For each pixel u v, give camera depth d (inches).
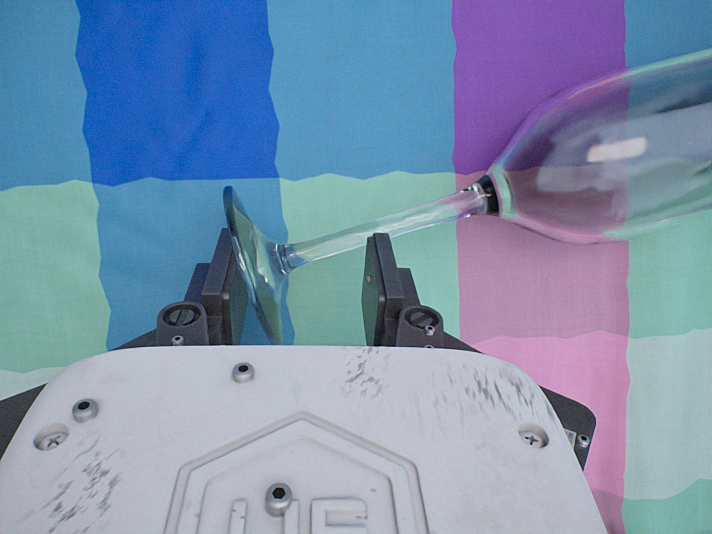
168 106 7.82
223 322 5.72
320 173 8.13
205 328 5.14
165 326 5.13
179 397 3.65
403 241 8.37
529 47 8.23
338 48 7.96
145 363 3.91
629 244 8.57
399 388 3.84
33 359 8.02
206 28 7.75
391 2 7.96
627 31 8.36
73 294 7.97
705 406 9.16
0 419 4.42
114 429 3.41
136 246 7.99
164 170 7.91
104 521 2.88
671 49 8.45
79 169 7.79
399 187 8.27
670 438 8.67
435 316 5.60
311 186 8.14
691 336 8.66
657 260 8.45
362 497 3.13
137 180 7.89
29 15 7.41
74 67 7.63
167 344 4.91
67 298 7.97
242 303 6.74
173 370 3.86
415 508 3.09
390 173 8.24
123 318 8.08
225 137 7.94
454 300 8.56
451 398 3.81
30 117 7.62
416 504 3.11
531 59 8.26
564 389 8.90
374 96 8.09
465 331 8.63
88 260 7.94
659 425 8.63
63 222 7.85
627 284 8.62
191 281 6.16
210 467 3.19
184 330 5.09
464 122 8.26
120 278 8.02
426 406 3.73
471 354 4.24
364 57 8.01
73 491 3.03
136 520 2.89
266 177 8.06
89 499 2.99
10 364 7.99
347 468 3.28
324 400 3.69
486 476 3.30
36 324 7.97
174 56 7.75
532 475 3.35
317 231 8.22
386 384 3.87
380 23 7.98
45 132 7.68
